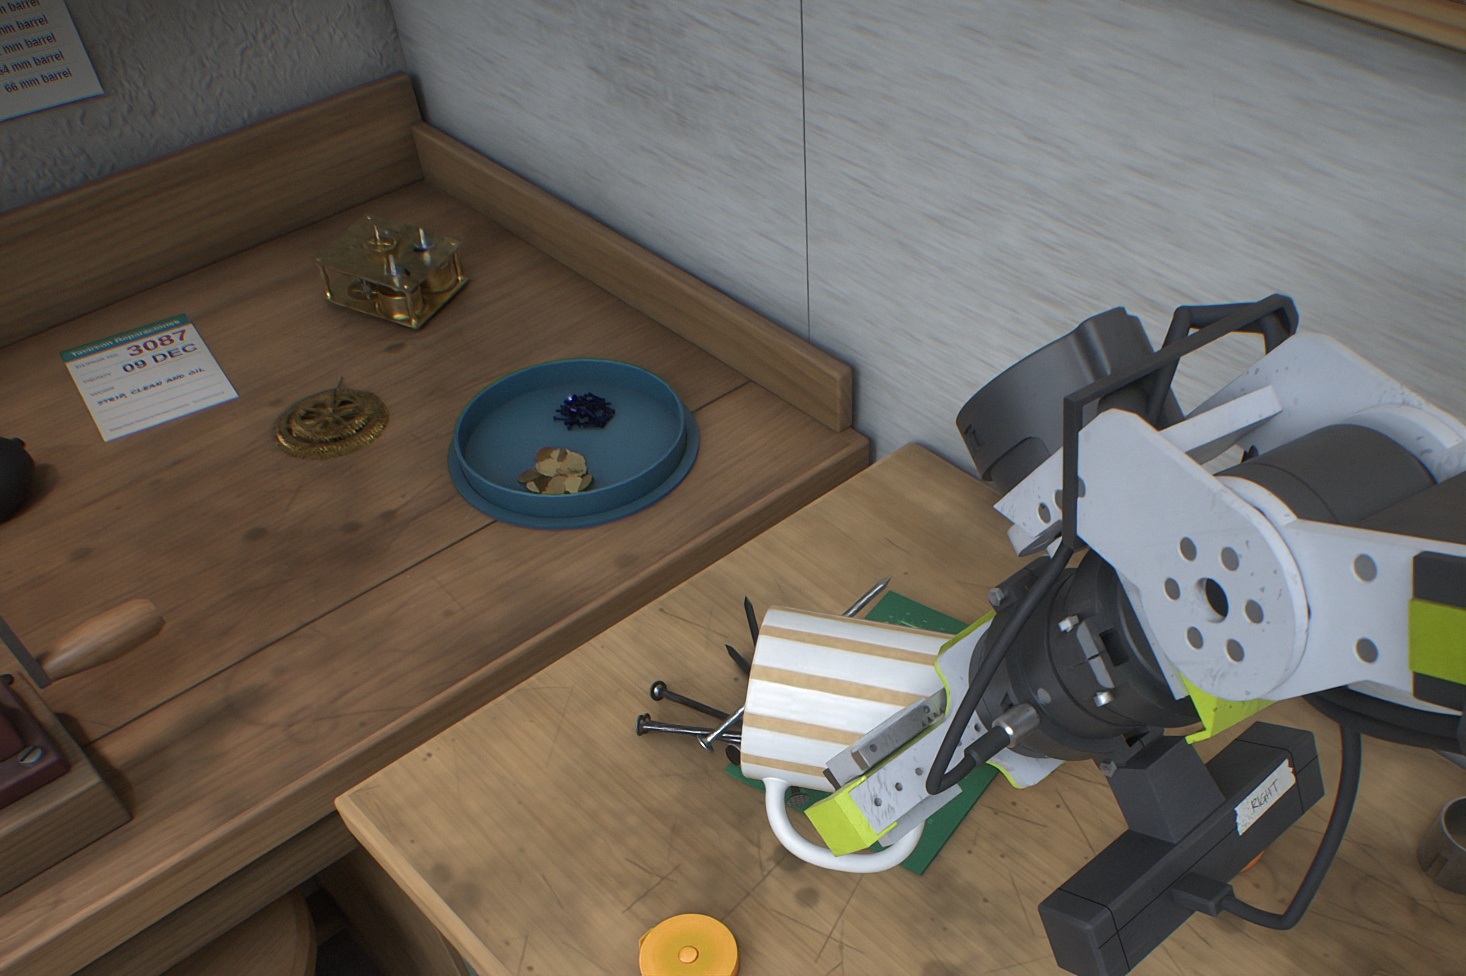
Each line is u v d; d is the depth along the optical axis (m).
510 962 0.613
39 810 0.653
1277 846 0.648
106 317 1.025
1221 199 0.603
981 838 0.655
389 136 1.115
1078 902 0.404
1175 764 0.410
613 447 0.896
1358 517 0.276
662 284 0.964
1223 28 0.555
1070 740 0.406
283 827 0.721
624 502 0.855
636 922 0.626
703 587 0.779
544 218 1.039
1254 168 0.582
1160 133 0.607
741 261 0.914
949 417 0.843
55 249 0.982
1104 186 0.648
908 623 0.751
